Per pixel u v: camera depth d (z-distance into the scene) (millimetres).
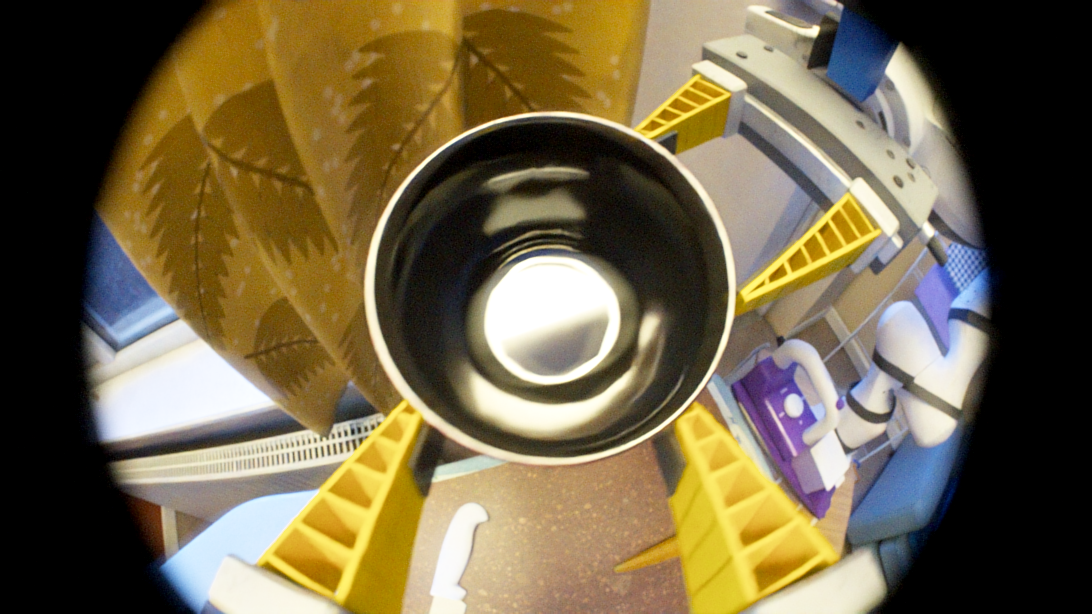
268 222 162
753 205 513
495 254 129
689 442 66
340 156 155
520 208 113
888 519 606
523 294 133
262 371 271
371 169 189
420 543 344
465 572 328
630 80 178
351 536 58
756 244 627
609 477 404
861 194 80
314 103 119
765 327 1623
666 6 214
